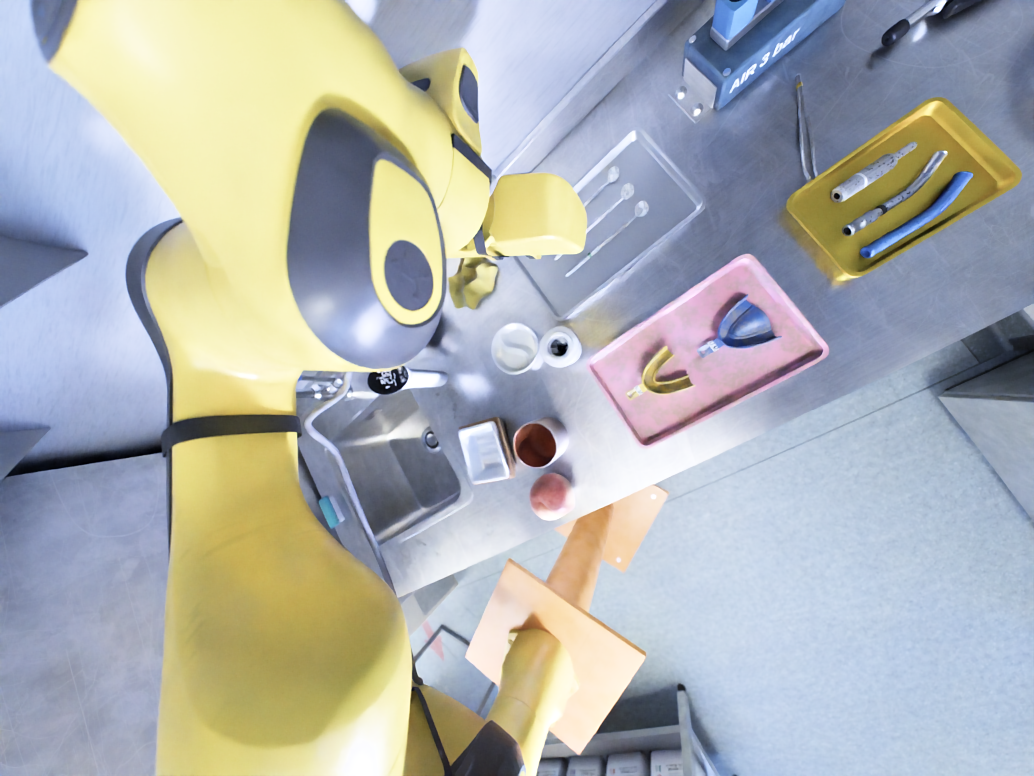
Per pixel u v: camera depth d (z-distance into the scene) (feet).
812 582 3.614
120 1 0.213
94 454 1.821
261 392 0.600
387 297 0.407
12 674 1.226
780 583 3.753
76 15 0.212
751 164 1.277
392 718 0.465
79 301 1.102
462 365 1.977
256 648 0.396
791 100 1.200
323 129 0.331
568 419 1.708
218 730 0.339
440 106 0.576
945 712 3.155
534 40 1.157
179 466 0.498
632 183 1.471
